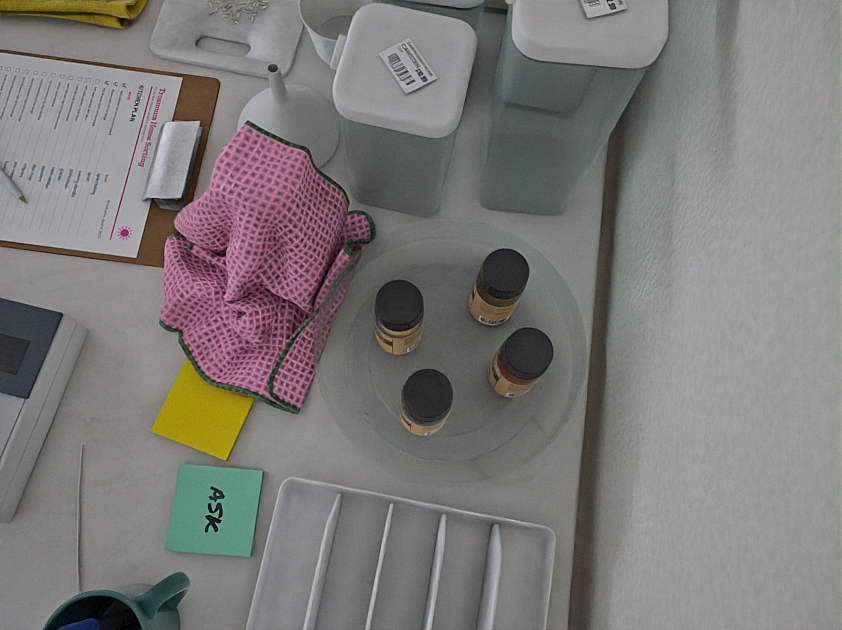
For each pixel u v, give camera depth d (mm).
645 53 487
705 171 522
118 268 717
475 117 782
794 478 341
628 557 559
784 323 373
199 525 639
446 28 594
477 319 677
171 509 651
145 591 587
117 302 707
